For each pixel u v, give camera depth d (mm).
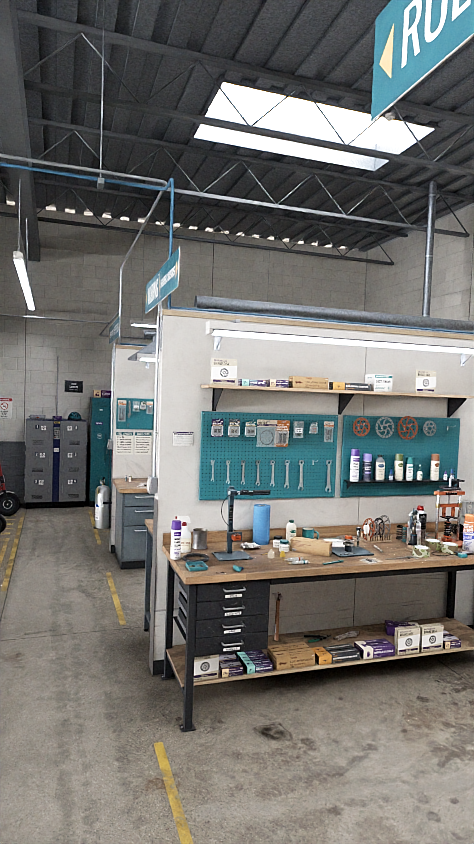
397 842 2437
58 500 9066
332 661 3615
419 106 5570
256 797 2674
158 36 4729
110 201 8808
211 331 3328
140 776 2791
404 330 4244
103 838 2400
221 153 6791
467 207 8395
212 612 3193
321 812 2594
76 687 3605
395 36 1148
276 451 3957
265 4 4245
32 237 7767
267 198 8311
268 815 2563
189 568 3206
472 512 4497
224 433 3828
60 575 5777
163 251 9818
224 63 4936
